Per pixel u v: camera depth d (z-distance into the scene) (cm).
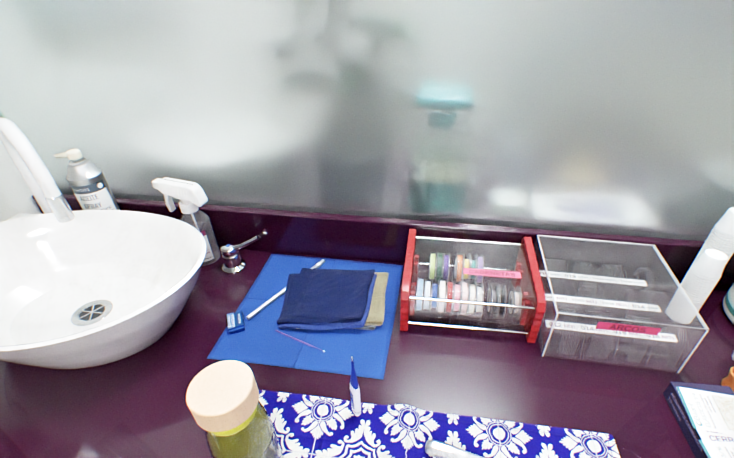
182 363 62.8
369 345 65.7
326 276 77.2
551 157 68.5
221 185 81.1
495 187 73.2
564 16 56.3
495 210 76.0
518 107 64.4
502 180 72.2
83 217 75.0
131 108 73.7
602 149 66.5
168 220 72.9
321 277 77.1
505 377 60.8
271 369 61.9
